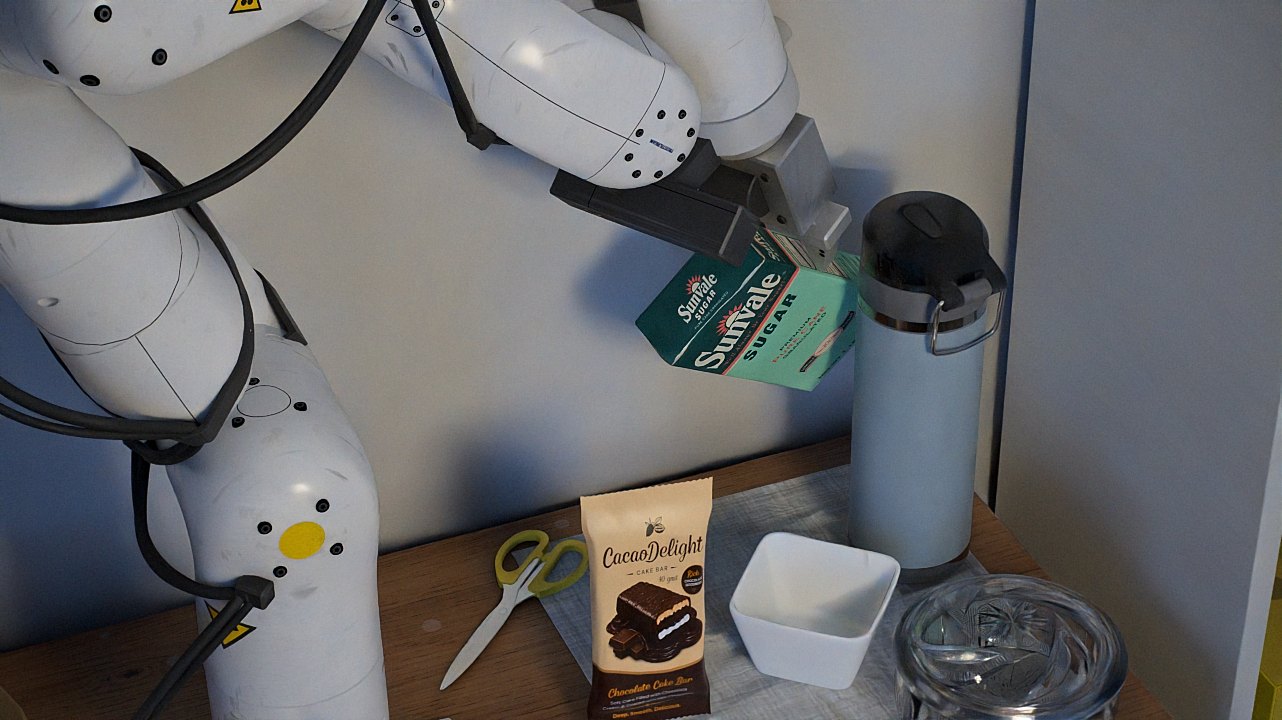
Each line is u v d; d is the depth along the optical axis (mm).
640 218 1407
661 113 1301
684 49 1367
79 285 1136
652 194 1407
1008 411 1823
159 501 1614
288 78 1492
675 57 1374
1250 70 1434
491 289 1628
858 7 1624
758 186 1465
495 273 1623
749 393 1758
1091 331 1680
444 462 1686
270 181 1524
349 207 1555
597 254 1646
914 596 1631
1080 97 1623
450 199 1580
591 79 1265
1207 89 1481
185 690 1567
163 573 1274
